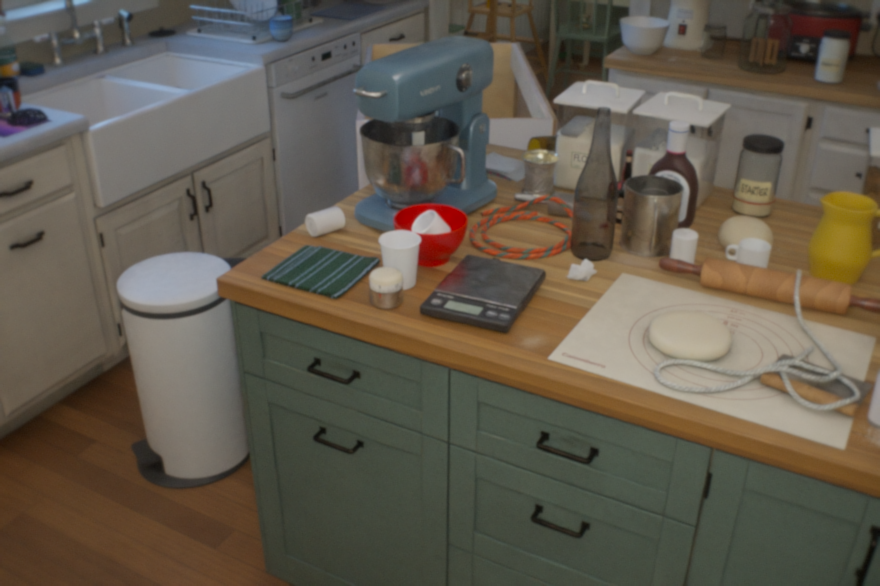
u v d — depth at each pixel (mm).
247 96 3190
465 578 1786
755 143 1943
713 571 1472
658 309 1636
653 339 1513
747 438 1314
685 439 1394
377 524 1856
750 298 1678
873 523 1288
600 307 1641
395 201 1904
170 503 2466
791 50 3216
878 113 2929
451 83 1860
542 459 1548
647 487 1464
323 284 1692
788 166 3133
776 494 1349
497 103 3652
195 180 3088
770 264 1803
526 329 1575
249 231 3418
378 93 1730
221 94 3065
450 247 1742
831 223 1684
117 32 3395
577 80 6261
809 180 3137
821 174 3089
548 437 1516
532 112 2990
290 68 3369
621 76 3294
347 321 1612
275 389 1817
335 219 1899
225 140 3142
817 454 1273
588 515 1553
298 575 2072
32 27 3041
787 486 1333
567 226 1957
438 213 1840
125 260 2879
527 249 1831
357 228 1942
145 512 2433
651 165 2005
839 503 1302
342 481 1850
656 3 3694
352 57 3750
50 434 2729
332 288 1676
